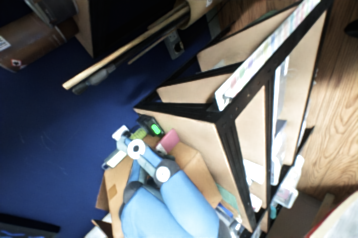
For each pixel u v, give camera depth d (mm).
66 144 507
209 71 329
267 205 635
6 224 442
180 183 117
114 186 364
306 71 394
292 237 1148
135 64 568
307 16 238
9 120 402
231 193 359
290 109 507
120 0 473
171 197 110
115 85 546
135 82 590
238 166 265
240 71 166
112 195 340
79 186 582
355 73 526
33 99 419
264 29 395
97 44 333
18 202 473
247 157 424
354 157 744
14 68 251
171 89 469
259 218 640
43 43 255
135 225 109
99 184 634
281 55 220
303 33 248
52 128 468
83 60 462
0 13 338
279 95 462
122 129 590
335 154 808
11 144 420
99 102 530
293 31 226
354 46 483
